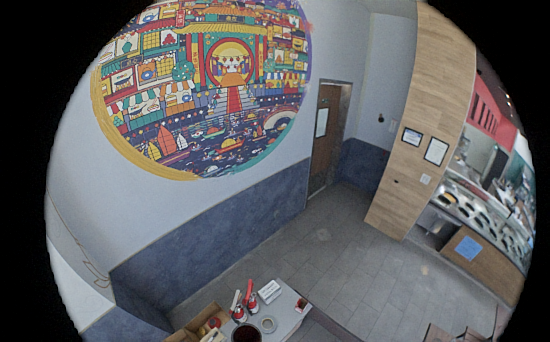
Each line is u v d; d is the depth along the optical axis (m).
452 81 1.105
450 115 1.346
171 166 1.108
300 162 2.352
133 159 0.857
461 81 1.016
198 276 1.849
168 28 0.534
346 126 2.902
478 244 1.762
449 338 0.882
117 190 0.840
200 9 0.569
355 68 2.196
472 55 0.669
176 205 1.285
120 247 0.984
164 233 1.294
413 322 1.669
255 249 2.501
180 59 0.746
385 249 2.568
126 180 0.872
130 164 0.853
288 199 2.583
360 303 1.936
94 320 0.576
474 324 1.365
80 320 0.441
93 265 0.731
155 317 1.297
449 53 0.909
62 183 0.444
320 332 1.682
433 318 1.653
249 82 1.224
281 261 2.376
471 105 1.860
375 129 2.909
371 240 2.703
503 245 1.525
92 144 0.573
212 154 1.336
